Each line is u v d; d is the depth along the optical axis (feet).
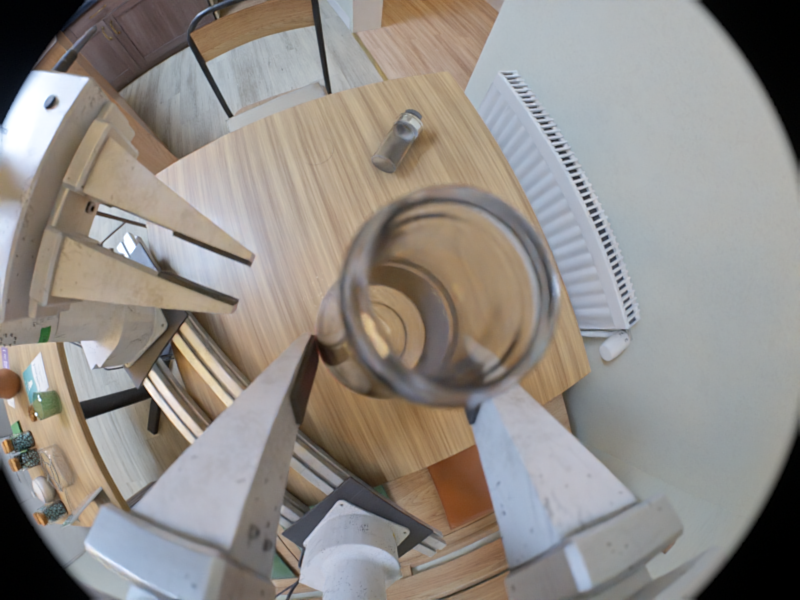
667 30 0.481
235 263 1.307
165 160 2.953
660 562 0.764
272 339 1.294
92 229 3.377
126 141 0.220
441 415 1.336
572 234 1.753
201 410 1.207
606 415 2.295
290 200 1.361
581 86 1.271
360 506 1.110
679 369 1.306
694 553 0.584
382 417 1.310
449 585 1.569
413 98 1.486
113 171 0.195
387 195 1.409
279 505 0.170
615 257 1.565
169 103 3.735
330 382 1.303
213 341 1.249
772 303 0.514
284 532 1.055
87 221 0.244
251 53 3.985
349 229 1.375
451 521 2.112
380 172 1.418
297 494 1.227
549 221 1.961
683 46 0.464
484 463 0.218
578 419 2.854
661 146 0.970
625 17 0.644
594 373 2.370
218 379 1.145
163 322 1.082
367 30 4.259
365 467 1.277
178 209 0.245
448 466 2.114
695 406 1.158
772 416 0.459
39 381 1.015
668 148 0.930
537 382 1.398
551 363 1.415
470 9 4.659
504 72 1.596
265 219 1.340
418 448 1.311
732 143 0.516
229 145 1.355
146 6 2.029
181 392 1.170
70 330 0.589
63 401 1.057
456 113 1.502
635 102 0.976
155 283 0.240
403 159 1.437
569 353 1.432
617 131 1.219
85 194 0.185
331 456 1.267
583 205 1.545
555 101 1.558
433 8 4.531
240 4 3.736
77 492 0.957
